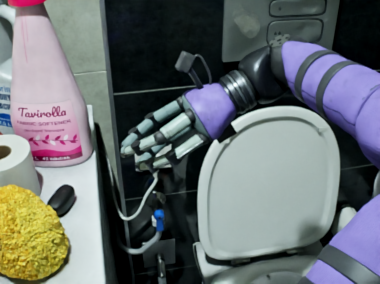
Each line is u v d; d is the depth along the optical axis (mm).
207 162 1054
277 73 630
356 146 1202
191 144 628
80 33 986
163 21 893
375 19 986
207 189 1084
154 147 679
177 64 621
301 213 1187
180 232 1251
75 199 797
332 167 1135
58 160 855
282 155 1100
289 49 598
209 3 891
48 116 800
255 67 620
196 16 901
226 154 1067
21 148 753
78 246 710
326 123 1080
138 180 1113
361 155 1226
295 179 1138
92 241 719
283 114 1043
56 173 854
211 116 610
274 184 1131
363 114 431
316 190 1165
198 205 1100
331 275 336
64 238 678
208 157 1050
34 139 825
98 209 780
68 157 855
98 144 1164
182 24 905
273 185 1131
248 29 925
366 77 463
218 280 1155
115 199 1167
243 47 947
